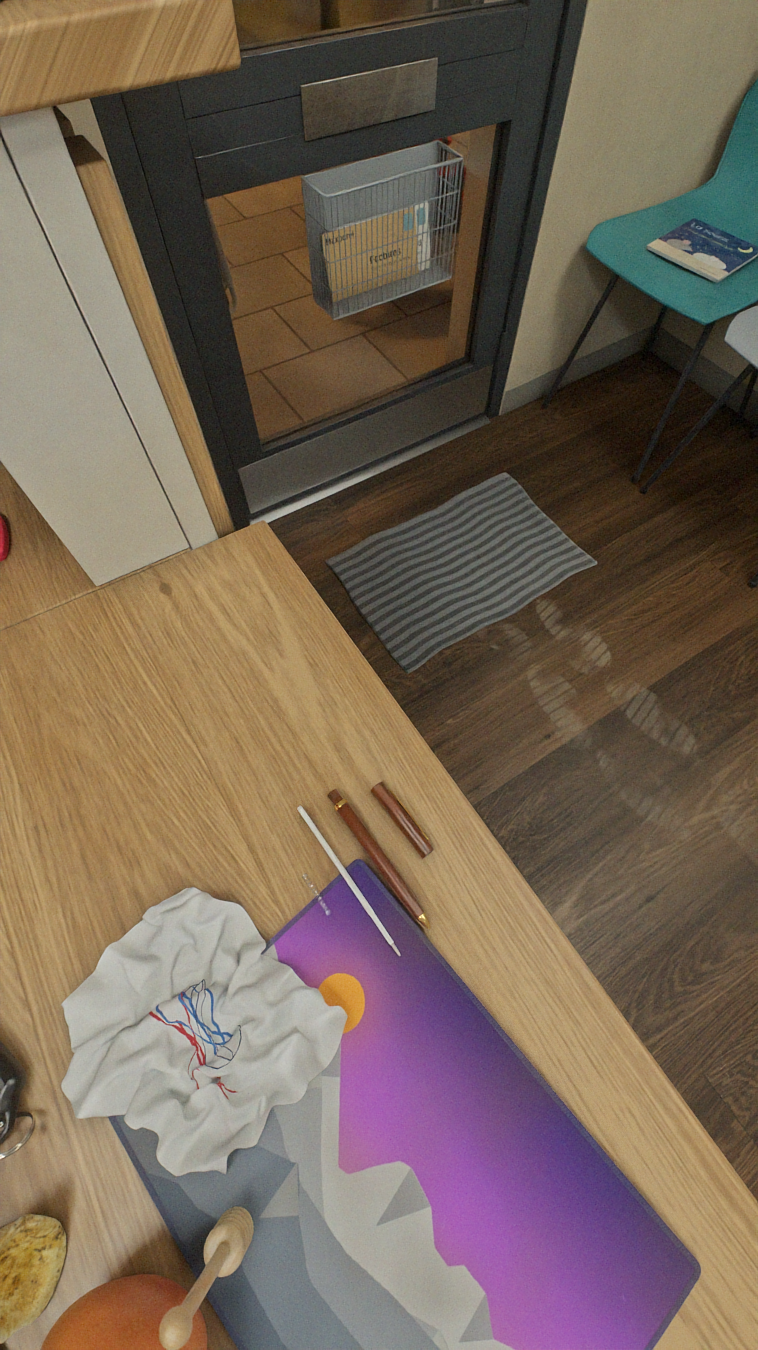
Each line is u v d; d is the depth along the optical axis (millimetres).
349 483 1620
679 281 1327
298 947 373
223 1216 305
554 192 1300
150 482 465
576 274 1525
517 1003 365
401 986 364
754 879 1118
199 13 276
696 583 1473
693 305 1278
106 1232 310
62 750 440
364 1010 357
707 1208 321
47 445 399
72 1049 342
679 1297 300
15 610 501
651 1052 976
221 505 532
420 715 1269
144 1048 334
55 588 514
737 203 1449
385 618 1387
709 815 1176
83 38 261
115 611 504
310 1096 336
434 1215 313
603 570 1488
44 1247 300
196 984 361
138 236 924
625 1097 344
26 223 308
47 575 521
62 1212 313
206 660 482
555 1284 301
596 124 1233
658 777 1213
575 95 1158
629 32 1121
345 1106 335
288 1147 325
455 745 1235
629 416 1792
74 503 442
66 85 270
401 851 408
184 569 529
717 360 1787
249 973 358
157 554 525
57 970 368
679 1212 320
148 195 893
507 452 1702
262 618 504
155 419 428
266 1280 299
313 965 368
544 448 1714
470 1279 302
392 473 1647
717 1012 1008
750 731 1272
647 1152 332
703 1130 338
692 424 1779
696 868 1124
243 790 427
